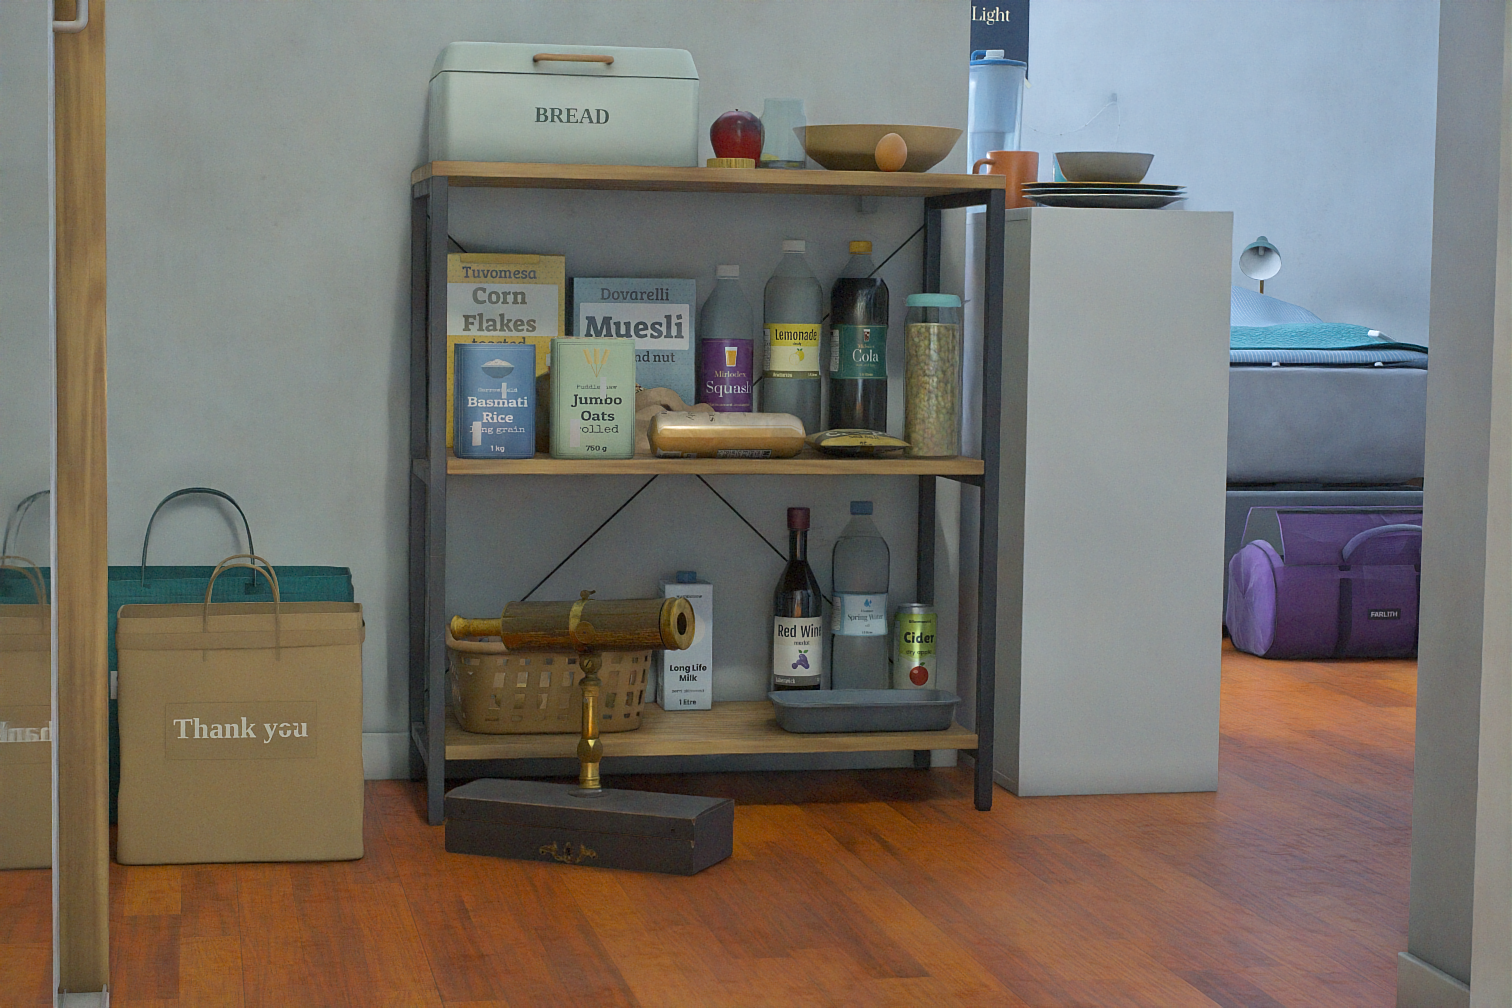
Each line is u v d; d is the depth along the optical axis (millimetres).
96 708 2387
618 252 3951
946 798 3850
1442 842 2617
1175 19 7739
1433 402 2635
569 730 3700
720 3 3954
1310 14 7823
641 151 3666
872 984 2800
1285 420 5735
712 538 4014
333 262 3866
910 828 3628
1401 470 5805
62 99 2341
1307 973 2873
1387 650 5427
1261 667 5287
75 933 2399
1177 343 3869
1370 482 5846
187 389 3837
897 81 4019
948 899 3202
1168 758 3916
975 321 4086
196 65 3805
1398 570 5408
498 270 3822
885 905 3166
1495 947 1992
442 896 3179
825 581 4056
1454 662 2592
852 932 3029
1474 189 2550
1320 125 7857
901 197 4034
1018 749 3871
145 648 3308
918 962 2896
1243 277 7844
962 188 3691
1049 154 7692
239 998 2708
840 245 4020
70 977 2401
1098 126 7716
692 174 3601
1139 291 3851
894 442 3718
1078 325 3835
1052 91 7679
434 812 3596
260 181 3836
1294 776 4071
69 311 2356
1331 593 5369
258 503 3870
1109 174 3905
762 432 3667
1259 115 7815
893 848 3494
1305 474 5764
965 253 4062
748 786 3921
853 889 3249
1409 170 7926
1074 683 3876
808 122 3995
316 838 3357
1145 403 3866
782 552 4038
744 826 3625
